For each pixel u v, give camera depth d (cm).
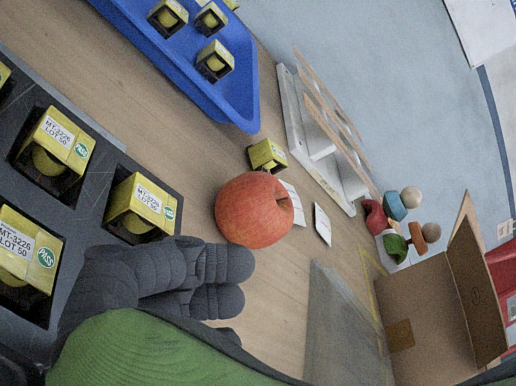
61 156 16.5
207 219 31.1
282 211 30.3
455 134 92.2
